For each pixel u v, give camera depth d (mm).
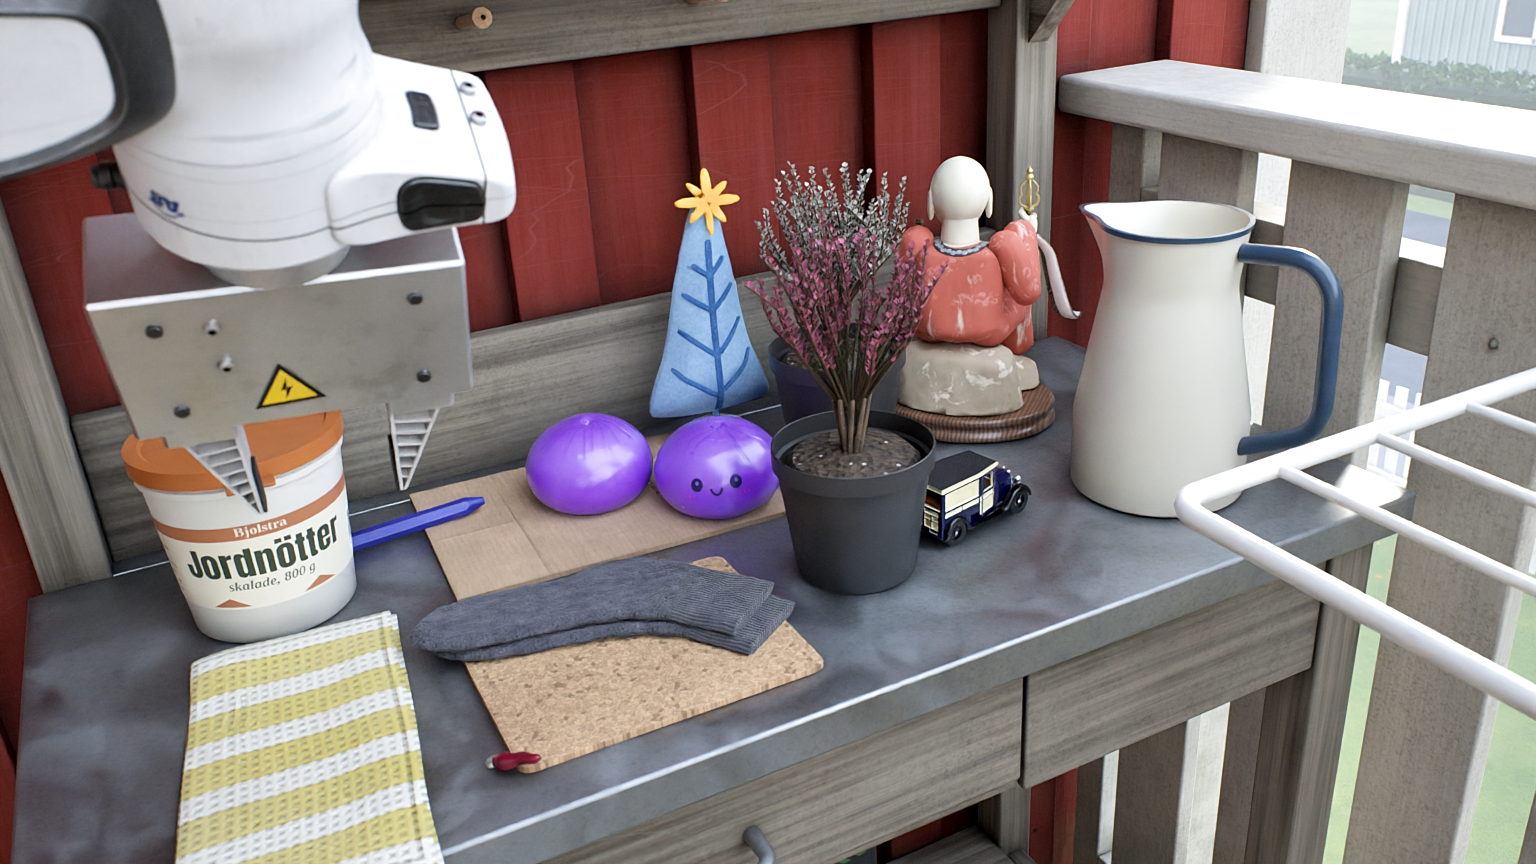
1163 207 903
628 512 934
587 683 740
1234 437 871
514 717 714
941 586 823
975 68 1167
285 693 747
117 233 468
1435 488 943
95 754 712
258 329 477
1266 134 979
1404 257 946
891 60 1099
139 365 472
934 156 1154
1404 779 1035
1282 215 1067
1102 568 832
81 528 881
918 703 742
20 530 928
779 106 1090
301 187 413
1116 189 1207
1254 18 1289
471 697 741
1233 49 1303
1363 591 948
